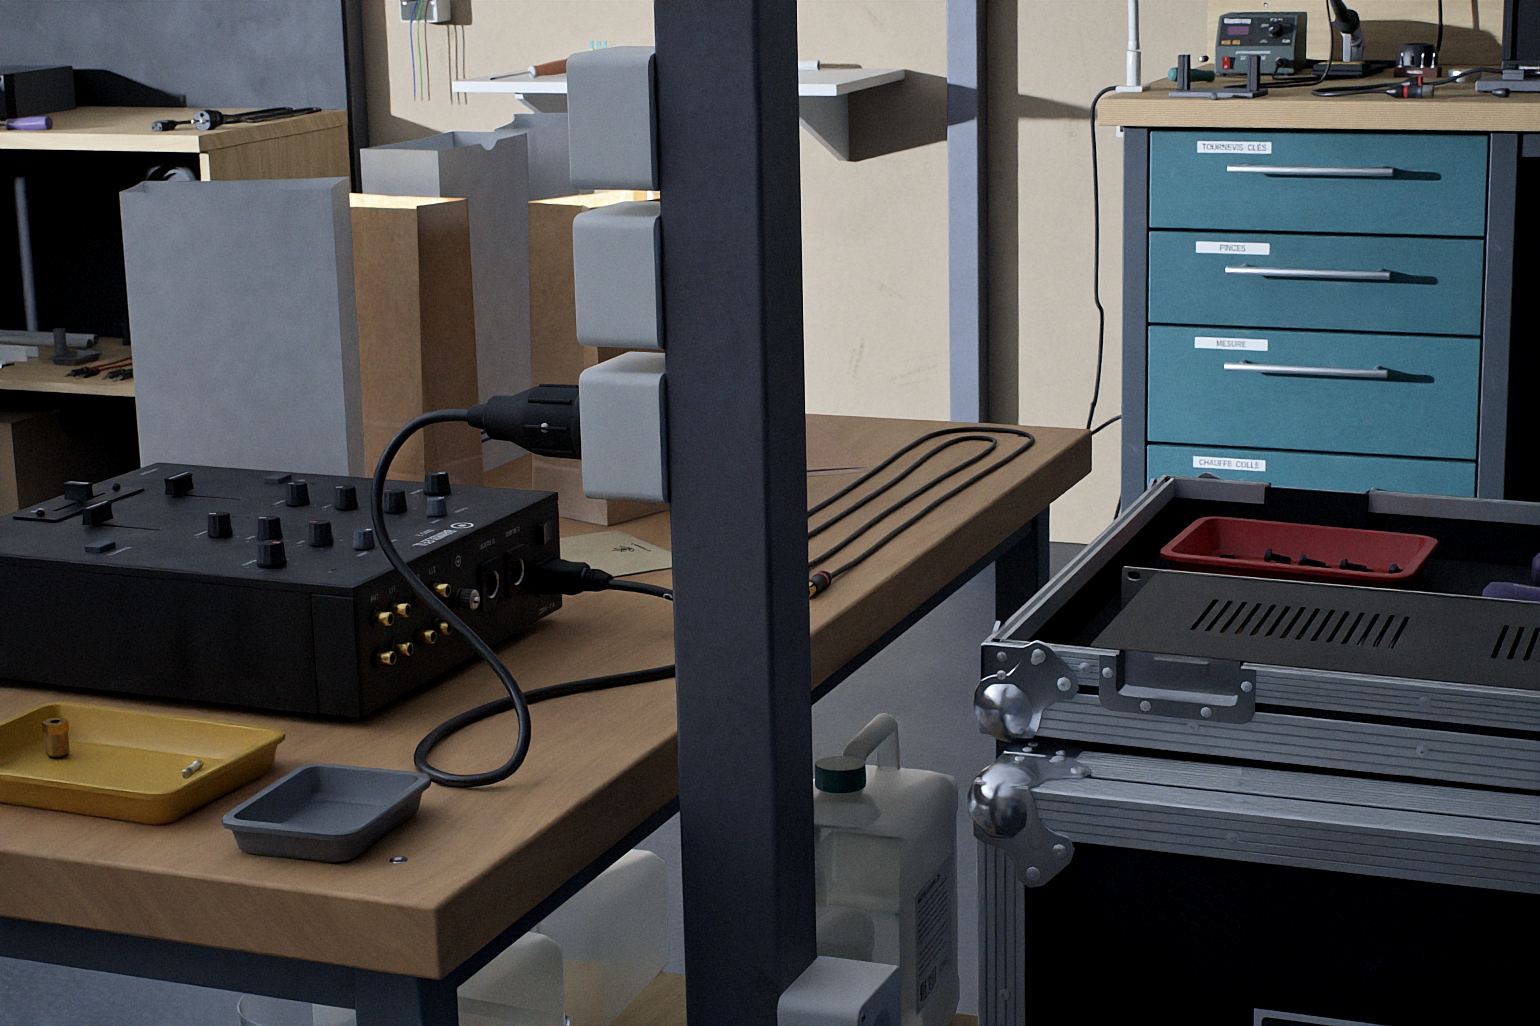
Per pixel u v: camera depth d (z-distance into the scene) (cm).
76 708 159.8
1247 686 170.7
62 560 166.9
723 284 144.5
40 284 578.3
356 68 543.2
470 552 171.5
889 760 391.5
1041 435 239.2
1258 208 406.0
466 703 166.0
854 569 195.3
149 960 145.5
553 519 181.7
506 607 176.5
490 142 233.9
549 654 175.9
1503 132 390.4
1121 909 169.2
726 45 141.4
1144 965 169.4
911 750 395.7
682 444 147.5
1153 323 430.2
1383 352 403.9
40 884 142.6
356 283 210.3
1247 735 171.6
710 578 148.7
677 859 354.5
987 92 499.5
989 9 495.9
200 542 170.4
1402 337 402.4
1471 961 161.5
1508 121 386.9
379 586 161.6
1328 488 411.6
